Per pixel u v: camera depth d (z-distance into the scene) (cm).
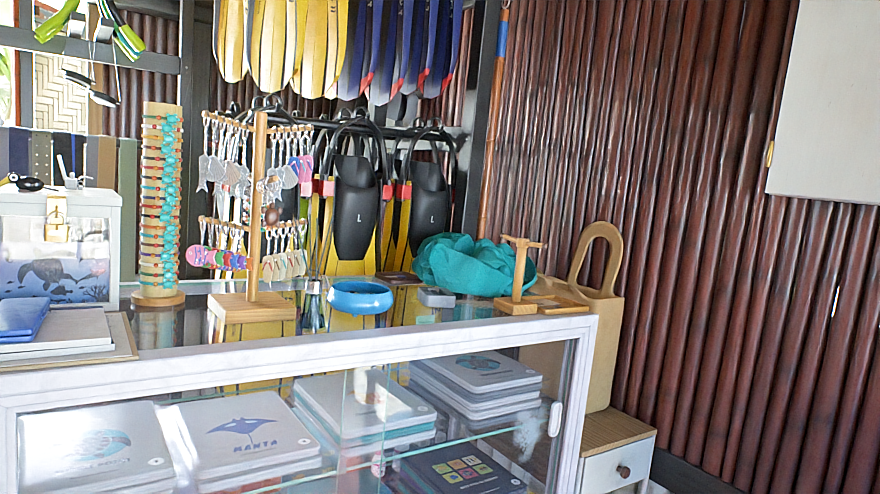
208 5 225.3
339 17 124.4
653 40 140.9
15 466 62.3
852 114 90.0
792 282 116.0
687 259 133.9
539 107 173.5
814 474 112.2
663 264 139.7
